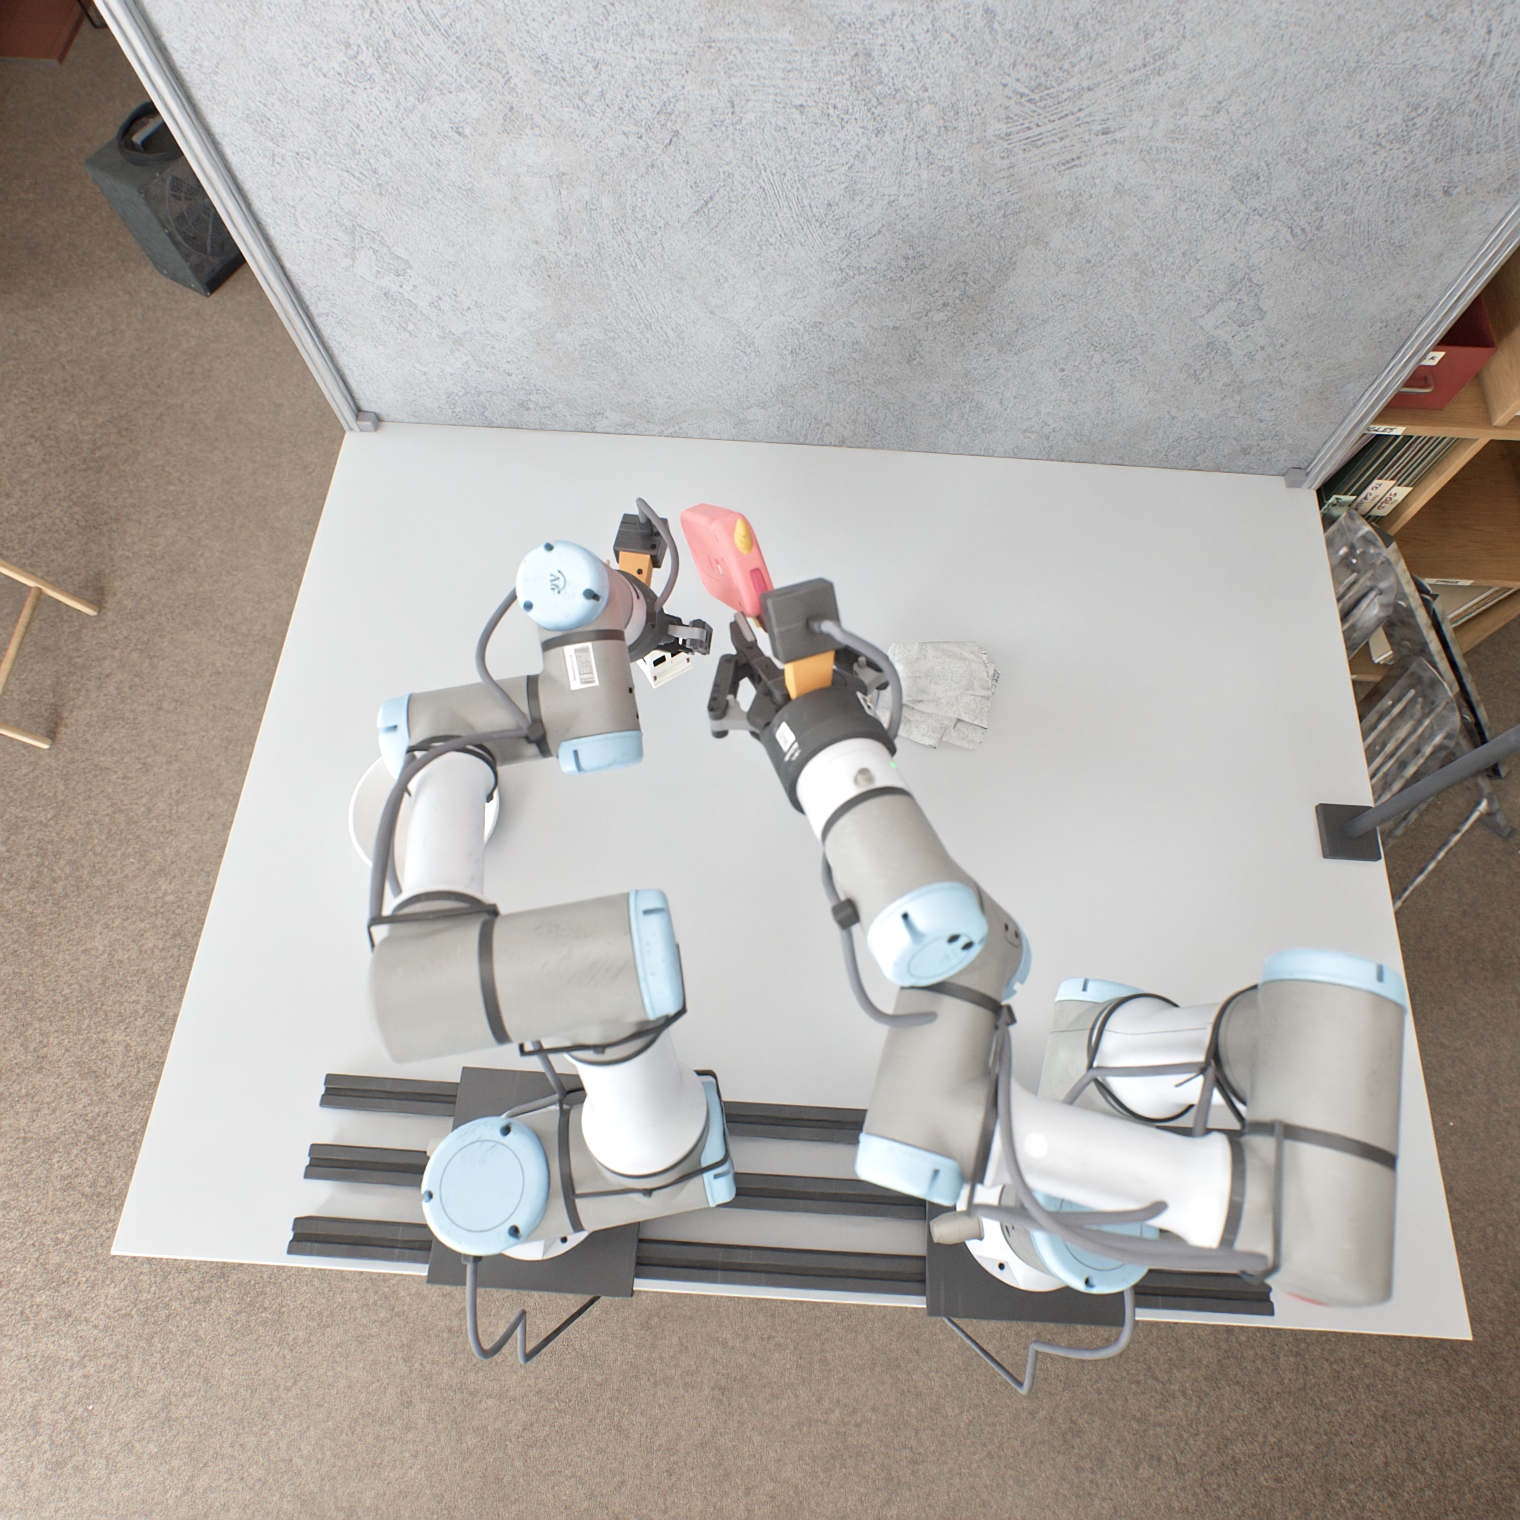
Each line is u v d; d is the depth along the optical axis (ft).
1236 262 3.099
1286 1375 5.109
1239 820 3.443
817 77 2.643
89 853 6.077
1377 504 4.992
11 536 6.961
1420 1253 2.918
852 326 3.445
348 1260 2.860
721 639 3.682
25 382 7.501
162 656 6.615
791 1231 2.914
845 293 3.313
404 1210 2.915
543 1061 2.303
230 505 7.097
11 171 8.379
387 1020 1.736
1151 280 3.183
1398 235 2.974
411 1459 4.900
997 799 3.457
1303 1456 4.973
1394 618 5.271
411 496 3.907
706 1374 5.066
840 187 2.945
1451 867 6.206
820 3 2.470
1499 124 2.650
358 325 3.567
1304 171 2.804
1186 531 3.912
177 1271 5.202
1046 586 3.799
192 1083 3.041
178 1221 2.891
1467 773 2.804
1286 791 3.488
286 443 7.321
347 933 3.232
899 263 3.186
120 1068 5.592
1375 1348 5.164
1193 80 2.589
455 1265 2.756
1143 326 3.361
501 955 1.772
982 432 3.907
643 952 1.781
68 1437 4.912
